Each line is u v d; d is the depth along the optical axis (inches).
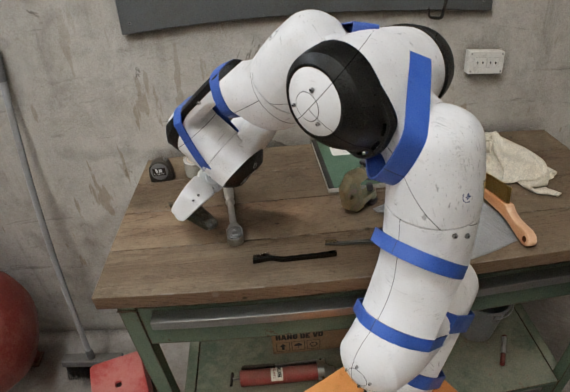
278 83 19.28
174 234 38.99
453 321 20.39
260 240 37.44
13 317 50.10
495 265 33.25
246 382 52.12
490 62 47.24
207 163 28.80
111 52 45.06
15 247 59.99
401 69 14.93
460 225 16.00
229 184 29.49
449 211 15.58
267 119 21.69
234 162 28.55
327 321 37.10
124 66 46.15
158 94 48.50
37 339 56.48
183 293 32.56
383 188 43.11
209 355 57.90
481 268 33.30
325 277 33.02
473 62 47.03
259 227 39.04
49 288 65.30
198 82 48.08
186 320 34.15
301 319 34.70
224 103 23.26
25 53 43.95
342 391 32.50
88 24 42.96
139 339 37.32
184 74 47.38
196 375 55.14
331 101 14.28
